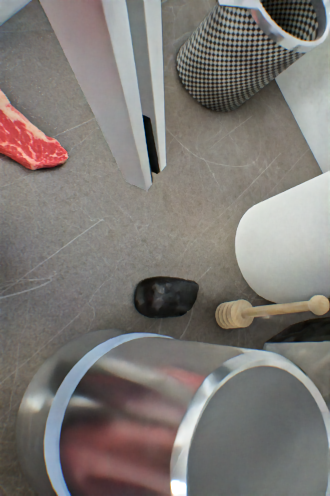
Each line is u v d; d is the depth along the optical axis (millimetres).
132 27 114
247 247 356
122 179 332
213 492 136
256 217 359
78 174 314
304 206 308
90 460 175
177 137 372
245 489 142
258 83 363
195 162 375
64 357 255
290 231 315
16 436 248
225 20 327
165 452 137
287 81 458
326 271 299
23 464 245
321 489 157
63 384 222
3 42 312
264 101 445
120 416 167
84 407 193
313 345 314
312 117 452
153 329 312
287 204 329
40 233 288
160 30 119
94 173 321
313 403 166
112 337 254
